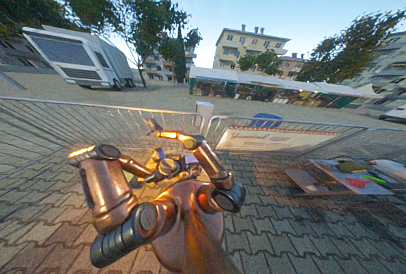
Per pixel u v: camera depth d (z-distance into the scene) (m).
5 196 0.873
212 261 0.064
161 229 0.260
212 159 0.322
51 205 0.849
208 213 0.359
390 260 0.758
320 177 1.323
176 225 0.317
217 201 0.306
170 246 0.282
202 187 0.436
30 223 0.742
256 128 1.017
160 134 0.515
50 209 0.825
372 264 0.729
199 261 0.069
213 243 0.091
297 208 1.033
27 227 0.721
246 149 1.451
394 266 0.730
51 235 0.701
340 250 0.778
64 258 0.620
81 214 0.816
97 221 0.190
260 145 1.345
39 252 0.631
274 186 1.243
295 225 0.897
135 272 0.601
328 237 0.845
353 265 0.715
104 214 0.198
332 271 0.681
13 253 0.618
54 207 0.840
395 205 1.172
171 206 0.341
